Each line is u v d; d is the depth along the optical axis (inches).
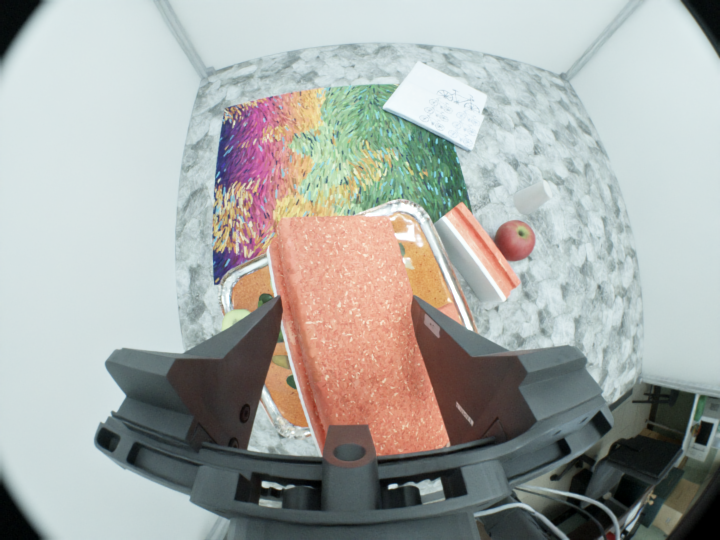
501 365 2.30
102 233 7.73
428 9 13.37
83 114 5.09
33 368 2.82
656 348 13.43
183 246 14.41
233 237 14.65
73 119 4.56
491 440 2.16
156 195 12.26
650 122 10.44
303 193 15.19
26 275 3.18
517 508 6.85
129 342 8.87
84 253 6.52
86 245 6.66
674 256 11.40
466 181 15.89
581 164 17.05
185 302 14.00
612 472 27.43
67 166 4.97
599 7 6.98
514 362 2.10
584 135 17.68
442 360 3.63
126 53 6.36
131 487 5.13
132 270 9.94
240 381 3.04
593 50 12.52
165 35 9.16
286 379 12.10
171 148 13.52
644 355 15.03
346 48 17.08
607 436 45.94
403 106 15.65
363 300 4.76
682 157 8.11
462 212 12.66
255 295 12.60
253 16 11.93
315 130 15.78
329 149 15.64
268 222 14.86
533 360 2.00
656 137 10.43
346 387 4.06
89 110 5.40
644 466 17.13
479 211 15.67
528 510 6.72
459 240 12.47
